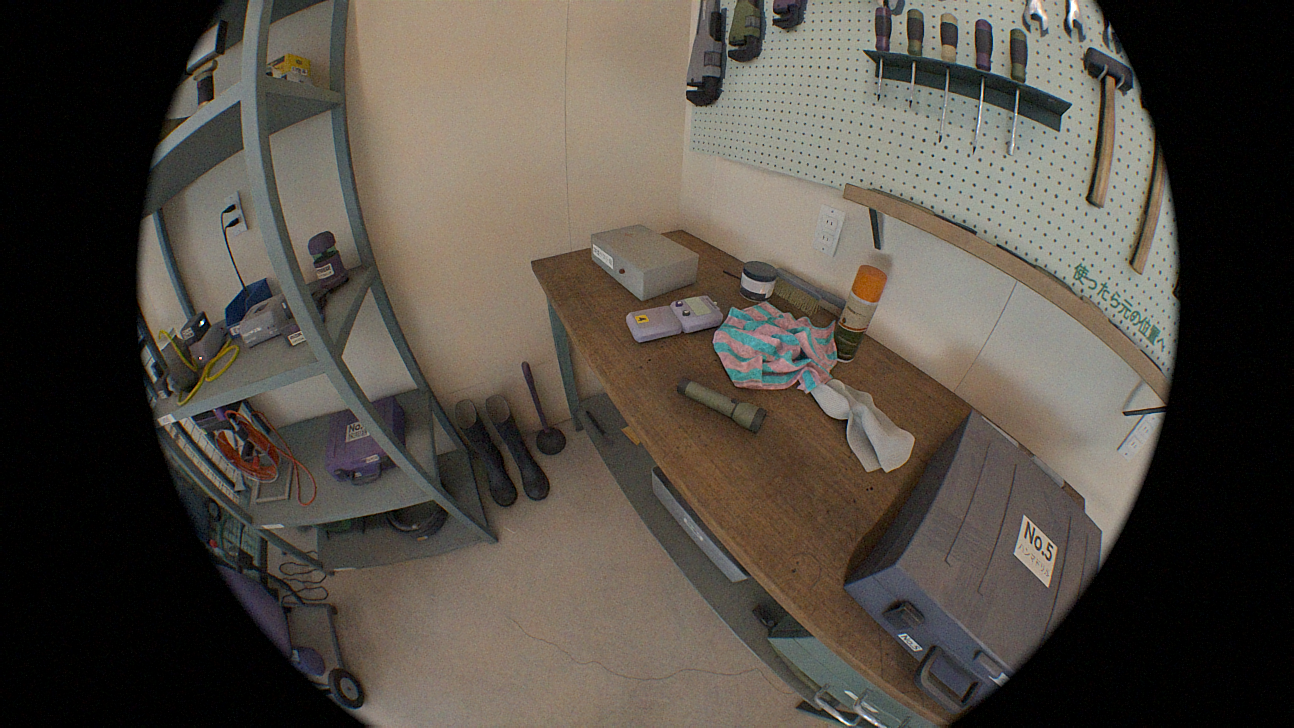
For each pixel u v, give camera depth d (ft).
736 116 2.653
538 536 2.843
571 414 4.167
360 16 1.034
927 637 0.293
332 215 1.671
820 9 1.541
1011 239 1.012
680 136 3.435
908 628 0.377
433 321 2.709
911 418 1.400
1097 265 0.464
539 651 1.563
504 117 2.307
